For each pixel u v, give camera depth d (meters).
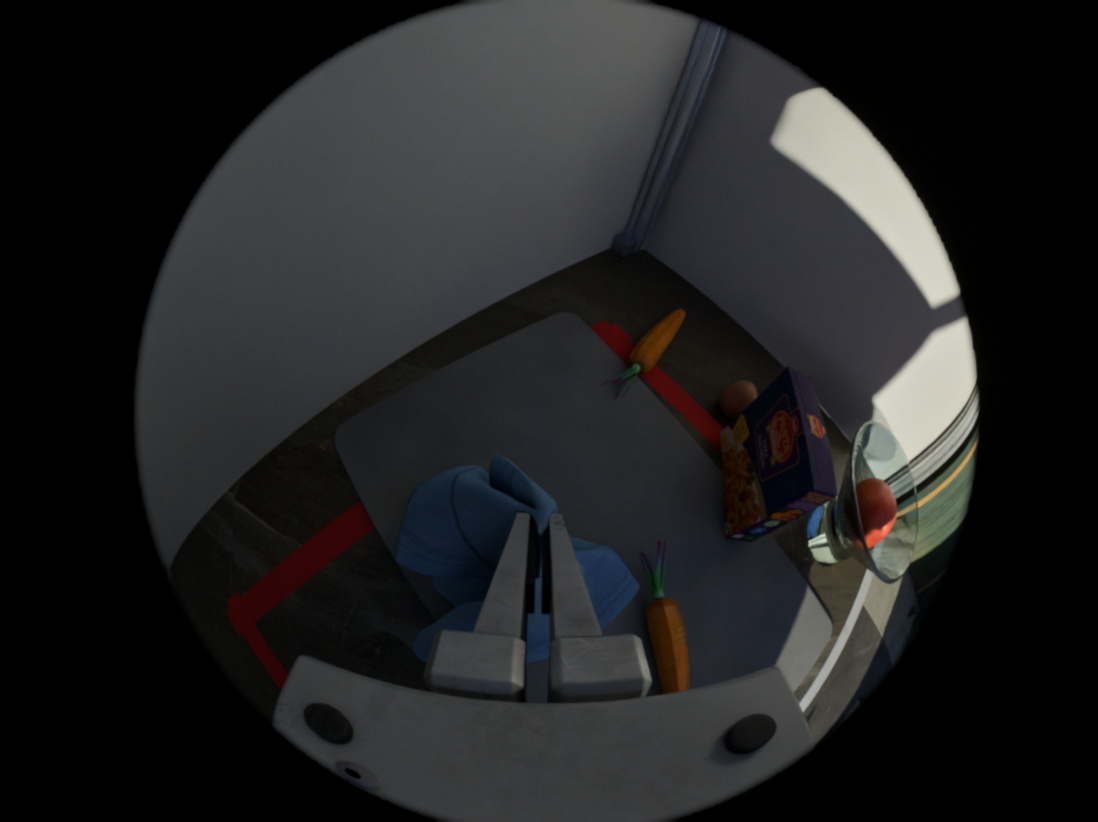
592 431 0.382
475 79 0.182
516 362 0.408
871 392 0.392
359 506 0.304
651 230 0.542
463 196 0.285
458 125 0.215
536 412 0.381
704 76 0.272
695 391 0.440
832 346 0.417
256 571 0.241
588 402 0.398
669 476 0.372
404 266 0.300
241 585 0.225
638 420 0.398
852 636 1.057
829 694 0.877
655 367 0.446
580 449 0.369
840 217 0.299
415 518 0.152
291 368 0.270
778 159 0.315
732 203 0.414
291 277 0.210
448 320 0.410
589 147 0.337
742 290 0.490
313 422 0.332
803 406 0.283
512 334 0.427
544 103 0.246
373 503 0.304
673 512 0.352
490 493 0.121
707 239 0.482
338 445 0.323
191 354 0.158
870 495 0.281
